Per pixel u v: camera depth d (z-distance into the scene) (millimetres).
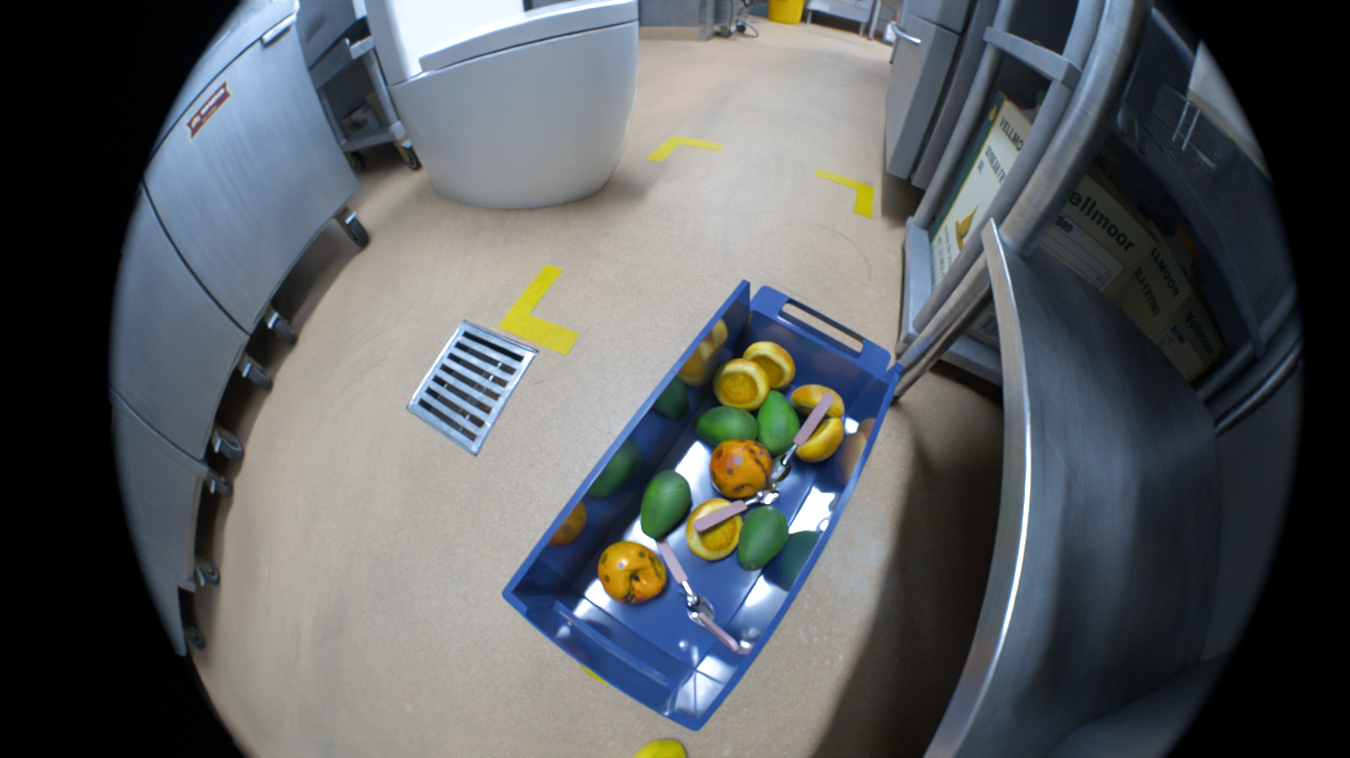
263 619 217
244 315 353
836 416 465
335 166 489
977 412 533
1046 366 184
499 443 491
